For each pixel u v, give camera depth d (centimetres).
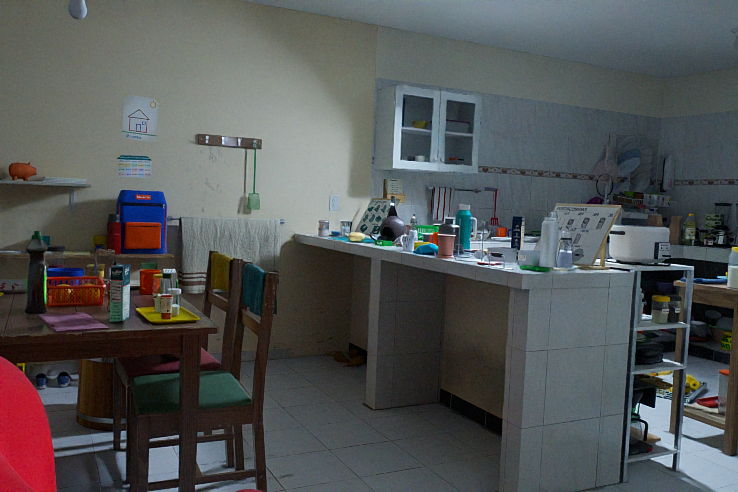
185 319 209.1
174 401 220.5
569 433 265.9
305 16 464.2
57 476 263.7
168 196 431.1
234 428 265.2
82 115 404.1
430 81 514.7
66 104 399.6
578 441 268.5
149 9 416.9
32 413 72.8
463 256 312.5
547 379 258.2
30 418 72.2
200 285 434.5
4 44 382.4
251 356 464.6
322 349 490.2
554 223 275.9
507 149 553.9
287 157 466.2
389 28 494.9
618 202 617.7
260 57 451.8
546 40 513.0
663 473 293.9
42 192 397.4
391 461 294.1
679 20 445.4
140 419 212.8
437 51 515.4
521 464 255.5
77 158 404.7
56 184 380.3
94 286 232.3
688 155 612.5
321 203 480.7
